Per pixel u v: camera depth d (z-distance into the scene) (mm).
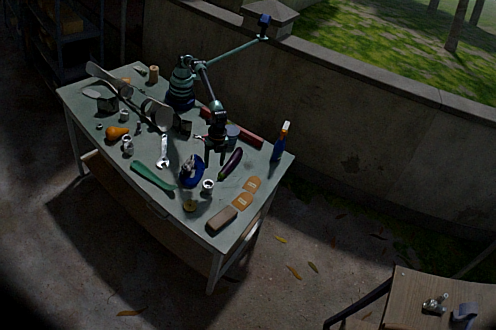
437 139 1371
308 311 844
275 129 1931
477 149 1243
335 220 1505
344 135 1668
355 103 1611
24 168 1180
